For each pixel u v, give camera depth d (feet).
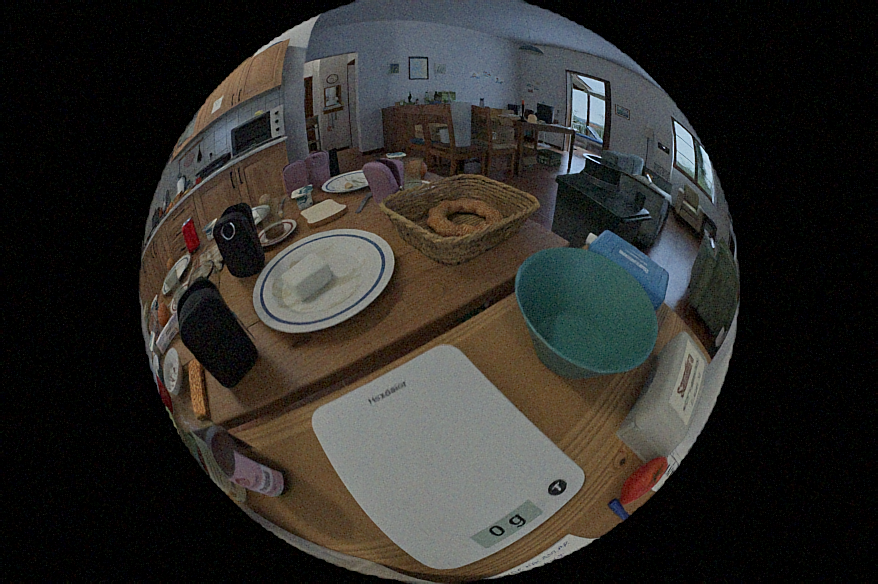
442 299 1.215
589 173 4.062
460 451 0.604
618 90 8.462
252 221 1.248
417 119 11.952
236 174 4.109
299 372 0.907
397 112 11.060
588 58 8.128
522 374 0.847
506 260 1.431
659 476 0.247
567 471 0.510
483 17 6.375
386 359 3.718
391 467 0.563
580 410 0.714
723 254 2.064
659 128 7.120
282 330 0.961
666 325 0.937
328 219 1.797
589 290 0.971
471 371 0.802
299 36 2.738
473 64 12.071
